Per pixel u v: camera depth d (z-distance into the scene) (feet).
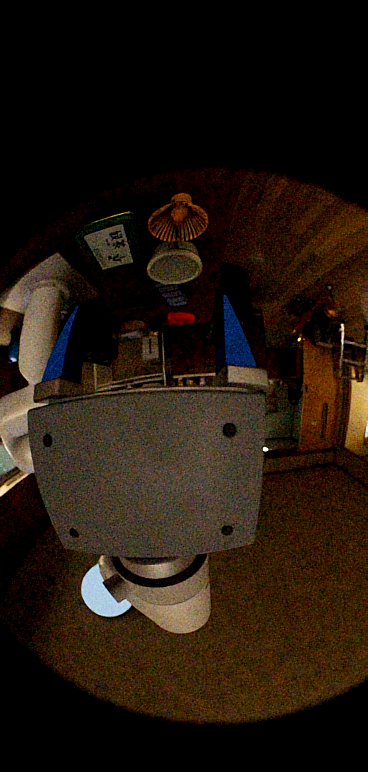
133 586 0.211
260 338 4.874
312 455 8.484
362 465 6.334
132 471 0.202
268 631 1.734
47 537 3.390
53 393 0.177
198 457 0.221
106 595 2.151
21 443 0.540
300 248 1.156
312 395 7.093
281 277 2.386
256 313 4.649
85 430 0.175
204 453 0.222
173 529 0.232
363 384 7.200
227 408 0.219
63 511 0.179
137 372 6.158
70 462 0.175
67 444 0.170
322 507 5.459
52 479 0.168
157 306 1.209
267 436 14.233
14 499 2.440
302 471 8.447
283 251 1.398
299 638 1.337
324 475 7.735
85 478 0.185
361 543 3.251
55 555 2.844
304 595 2.421
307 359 6.431
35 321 0.314
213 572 3.532
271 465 8.386
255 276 2.532
